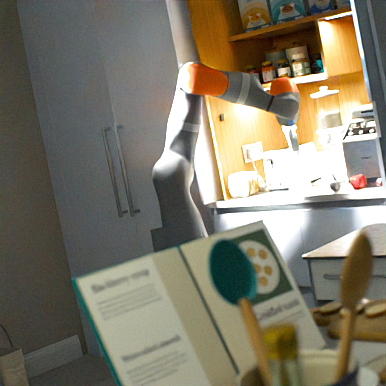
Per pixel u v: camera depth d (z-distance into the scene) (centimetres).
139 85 416.1
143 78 412.8
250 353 127.0
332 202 349.6
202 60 387.1
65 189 482.7
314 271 244.7
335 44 366.0
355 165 348.0
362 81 389.2
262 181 405.8
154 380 116.8
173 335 121.3
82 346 504.5
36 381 466.5
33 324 481.4
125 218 447.1
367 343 139.1
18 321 474.5
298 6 376.8
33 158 488.3
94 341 498.9
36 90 487.4
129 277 122.2
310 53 407.9
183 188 338.0
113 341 116.5
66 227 494.2
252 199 376.1
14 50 482.7
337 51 366.7
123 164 430.3
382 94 315.5
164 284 124.5
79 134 461.4
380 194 324.9
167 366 118.7
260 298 132.6
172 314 122.8
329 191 351.8
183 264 128.6
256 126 410.3
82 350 504.3
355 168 348.3
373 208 329.2
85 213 473.1
